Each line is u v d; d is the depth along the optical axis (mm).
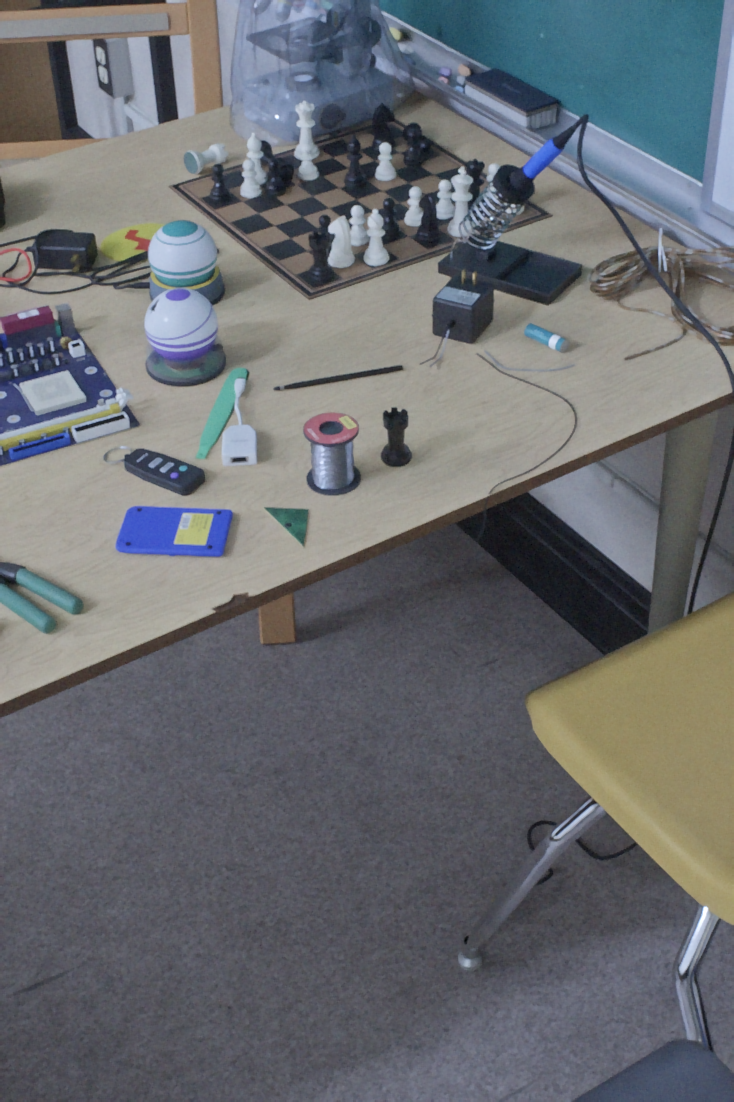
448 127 2045
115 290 1742
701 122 1739
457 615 2404
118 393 1541
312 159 1977
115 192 1928
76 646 1293
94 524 1418
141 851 2063
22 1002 1888
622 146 1864
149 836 2082
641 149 1843
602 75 1854
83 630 1308
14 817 2114
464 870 2023
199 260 1673
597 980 1889
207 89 2359
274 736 2217
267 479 1463
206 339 1571
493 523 2472
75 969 1922
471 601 2428
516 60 1986
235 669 2325
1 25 2334
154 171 1970
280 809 2112
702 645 1679
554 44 1909
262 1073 1804
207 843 2070
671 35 1729
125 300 1725
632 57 1797
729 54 1641
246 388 1583
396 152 1987
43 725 2247
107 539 1401
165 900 2000
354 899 1992
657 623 1888
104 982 1906
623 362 1600
